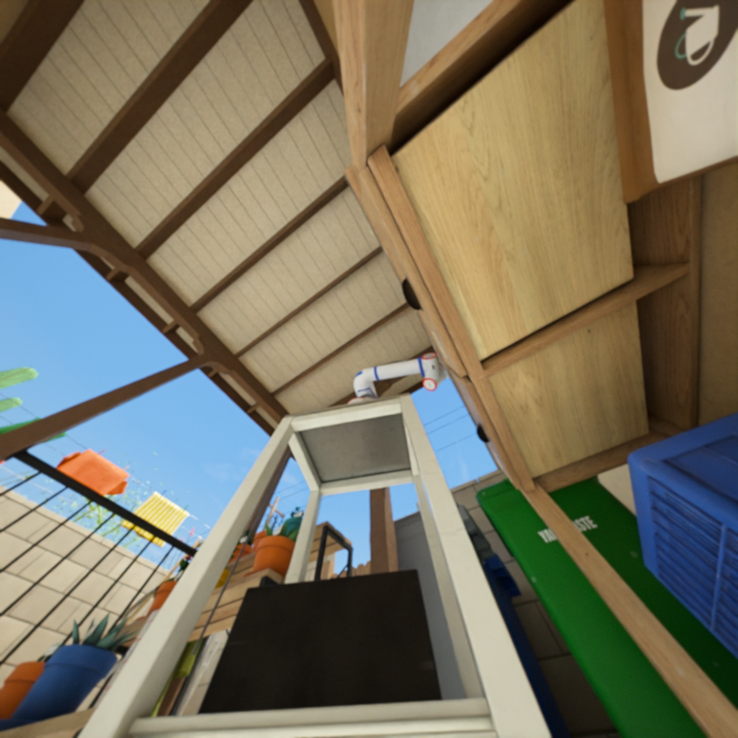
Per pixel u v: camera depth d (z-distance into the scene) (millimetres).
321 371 2603
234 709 203
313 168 1854
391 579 267
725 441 296
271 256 2101
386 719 163
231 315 2301
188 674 956
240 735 183
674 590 429
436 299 480
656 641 429
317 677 210
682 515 307
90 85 1608
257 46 1569
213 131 1735
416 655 209
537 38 343
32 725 372
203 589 268
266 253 2063
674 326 535
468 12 1373
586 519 743
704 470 286
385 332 2449
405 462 682
